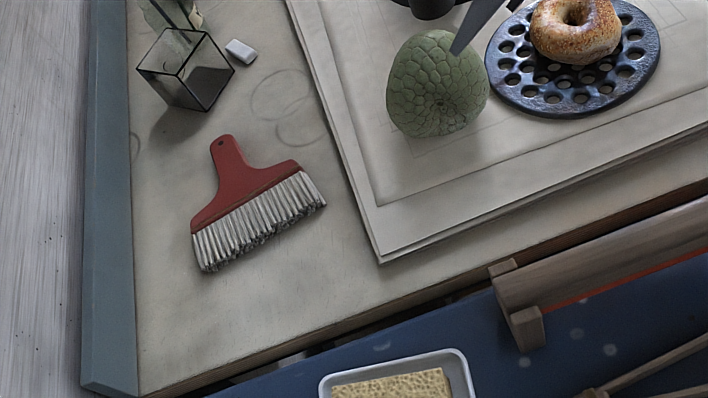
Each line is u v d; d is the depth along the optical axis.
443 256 0.547
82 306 0.577
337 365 0.527
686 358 0.434
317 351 1.410
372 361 0.518
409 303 0.553
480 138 0.579
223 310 0.601
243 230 0.625
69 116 0.762
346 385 0.469
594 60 0.564
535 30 0.576
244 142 0.719
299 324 0.562
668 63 0.548
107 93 0.793
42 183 0.648
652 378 0.435
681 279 0.464
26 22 0.752
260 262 0.616
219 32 0.858
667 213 0.410
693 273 0.463
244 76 0.785
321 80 0.702
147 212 0.714
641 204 0.509
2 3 0.715
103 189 0.682
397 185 0.584
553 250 0.537
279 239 0.623
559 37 0.556
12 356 0.505
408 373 0.458
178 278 0.644
